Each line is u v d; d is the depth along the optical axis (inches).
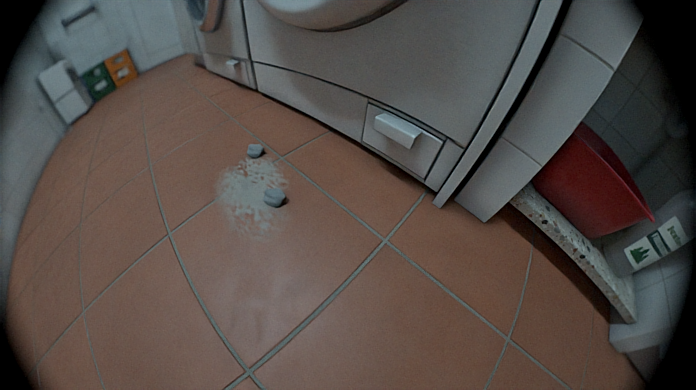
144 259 8.69
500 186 9.49
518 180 8.41
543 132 6.11
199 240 9.93
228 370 6.27
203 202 11.53
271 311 8.19
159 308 7.29
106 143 16.25
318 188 12.78
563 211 8.76
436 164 11.05
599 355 4.76
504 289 8.99
